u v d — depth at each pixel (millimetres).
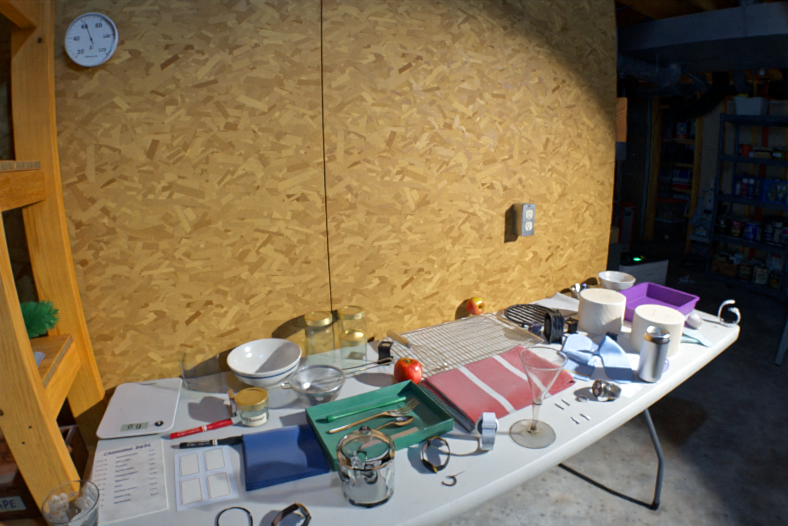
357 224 1083
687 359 958
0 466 656
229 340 985
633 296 1394
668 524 1167
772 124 3405
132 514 510
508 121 1243
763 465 1322
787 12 1602
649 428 1277
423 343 1147
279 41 888
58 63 672
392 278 1167
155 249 860
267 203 963
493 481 624
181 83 810
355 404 845
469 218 1248
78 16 667
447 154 1165
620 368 944
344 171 1036
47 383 578
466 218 1243
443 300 1268
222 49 833
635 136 5437
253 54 868
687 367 923
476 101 1173
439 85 1106
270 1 854
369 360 1054
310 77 942
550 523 1271
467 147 1192
